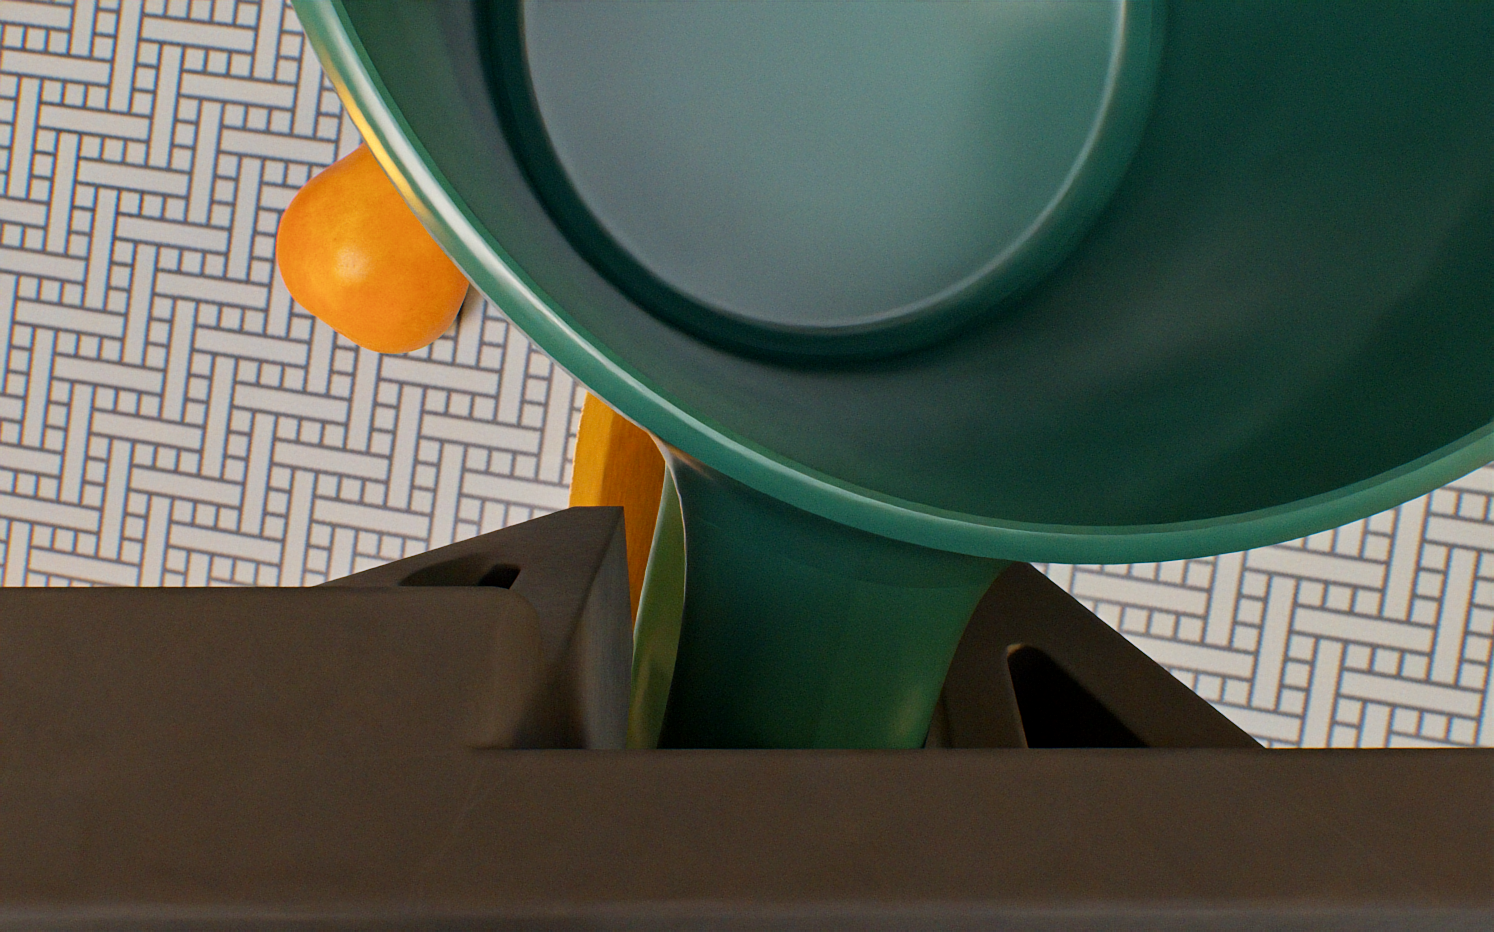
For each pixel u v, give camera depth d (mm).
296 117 491
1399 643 447
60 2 502
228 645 53
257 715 50
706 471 71
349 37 55
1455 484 443
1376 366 76
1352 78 107
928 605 78
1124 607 458
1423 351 74
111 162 501
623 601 102
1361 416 71
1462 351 71
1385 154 98
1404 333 78
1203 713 84
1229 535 62
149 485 503
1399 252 87
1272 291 99
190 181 497
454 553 87
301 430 494
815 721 78
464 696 51
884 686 79
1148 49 153
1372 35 106
